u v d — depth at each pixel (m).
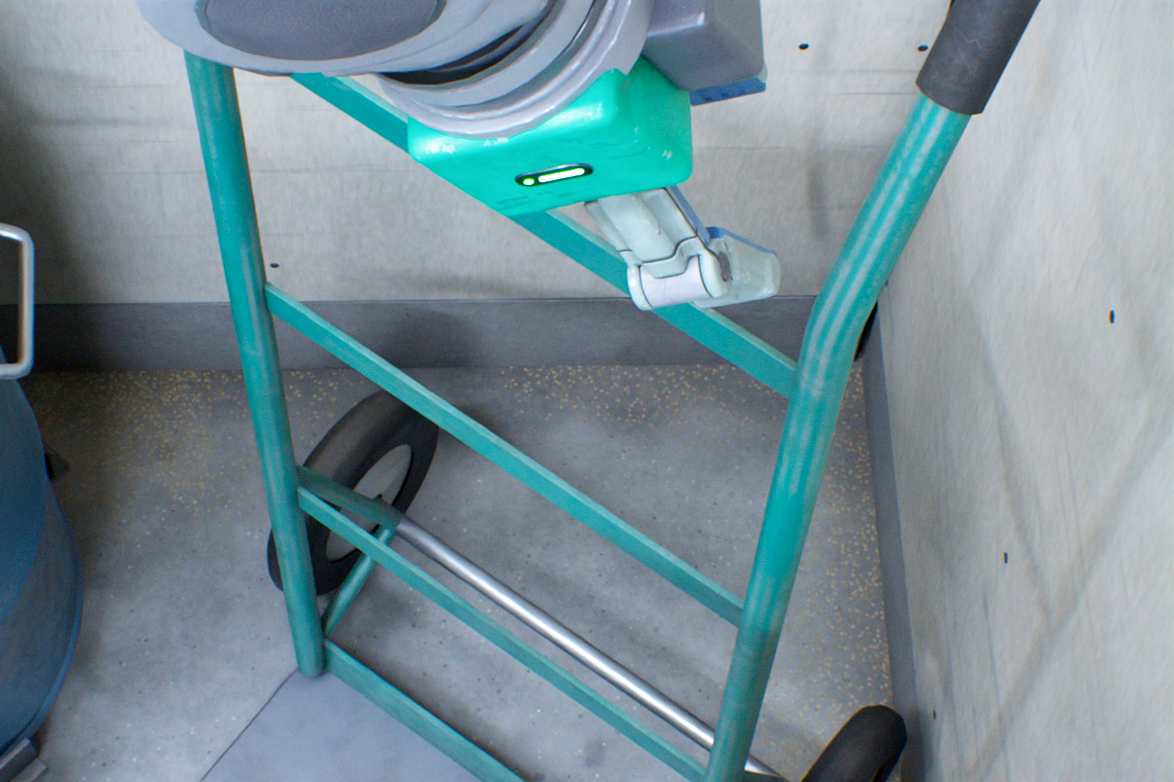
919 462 1.899
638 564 2.108
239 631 2.070
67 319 2.098
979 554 1.675
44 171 1.892
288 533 1.788
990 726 1.646
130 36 1.744
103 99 1.811
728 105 1.839
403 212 1.958
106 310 2.086
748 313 2.121
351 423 1.941
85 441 2.150
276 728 2.024
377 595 2.089
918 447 1.902
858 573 2.109
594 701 1.676
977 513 1.680
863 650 2.076
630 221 0.602
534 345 2.160
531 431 2.166
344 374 2.188
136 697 2.040
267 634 2.069
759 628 1.369
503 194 0.576
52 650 1.891
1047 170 1.462
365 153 1.882
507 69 0.521
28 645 1.830
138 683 2.046
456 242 2.000
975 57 1.003
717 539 2.121
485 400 2.179
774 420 2.177
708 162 1.907
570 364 2.192
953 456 1.763
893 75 1.811
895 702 2.040
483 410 2.174
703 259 0.618
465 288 2.065
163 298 2.065
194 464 2.142
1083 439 1.383
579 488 2.141
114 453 2.145
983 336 1.653
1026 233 1.520
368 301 2.087
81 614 1.955
